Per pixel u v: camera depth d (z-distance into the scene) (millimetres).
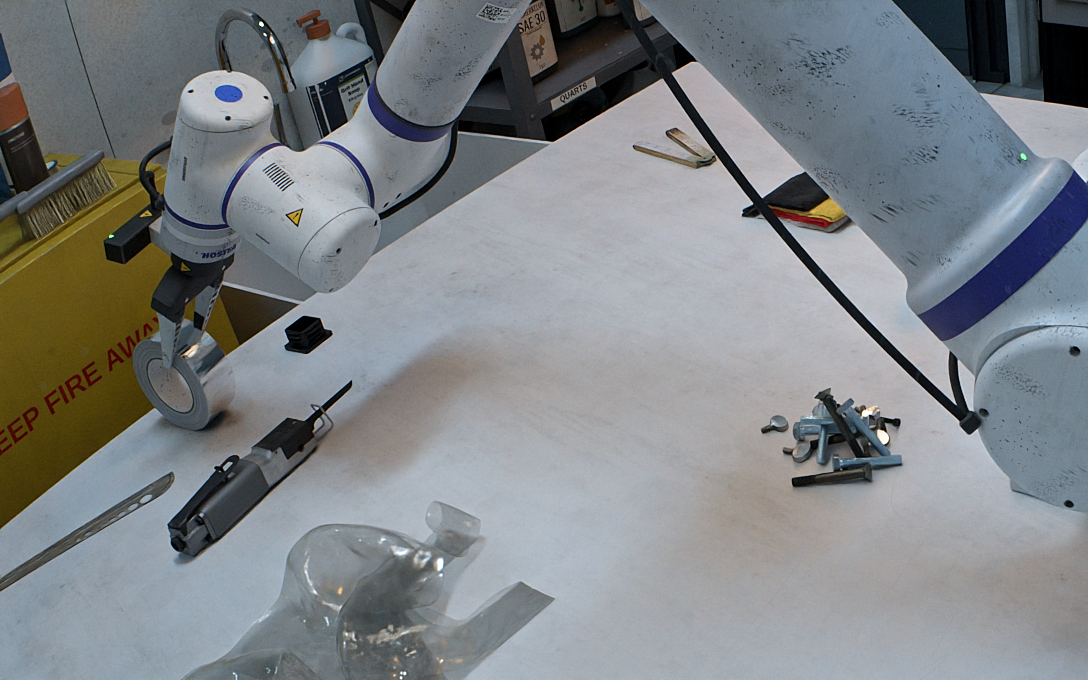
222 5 2029
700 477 1293
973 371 965
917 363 1408
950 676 1060
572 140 2011
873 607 1129
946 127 877
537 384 1459
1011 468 980
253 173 1184
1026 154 914
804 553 1191
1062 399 920
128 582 1270
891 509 1226
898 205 896
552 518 1269
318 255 1197
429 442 1395
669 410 1389
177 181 1198
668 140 1960
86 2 1786
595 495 1289
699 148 1895
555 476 1321
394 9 2358
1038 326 900
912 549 1181
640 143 1938
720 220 1723
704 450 1327
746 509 1248
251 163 1185
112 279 1606
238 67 2107
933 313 936
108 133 1923
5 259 1495
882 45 861
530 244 1737
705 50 876
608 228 1744
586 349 1505
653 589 1175
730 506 1254
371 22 2324
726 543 1213
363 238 1237
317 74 2151
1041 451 958
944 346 1429
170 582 1261
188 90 1148
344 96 2208
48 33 1745
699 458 1318
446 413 1436
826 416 1288
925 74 874
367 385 1505
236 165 1182
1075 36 2421
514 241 1751
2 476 1535
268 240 1202
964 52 4431
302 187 1196
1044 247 890
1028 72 4370
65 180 1538
